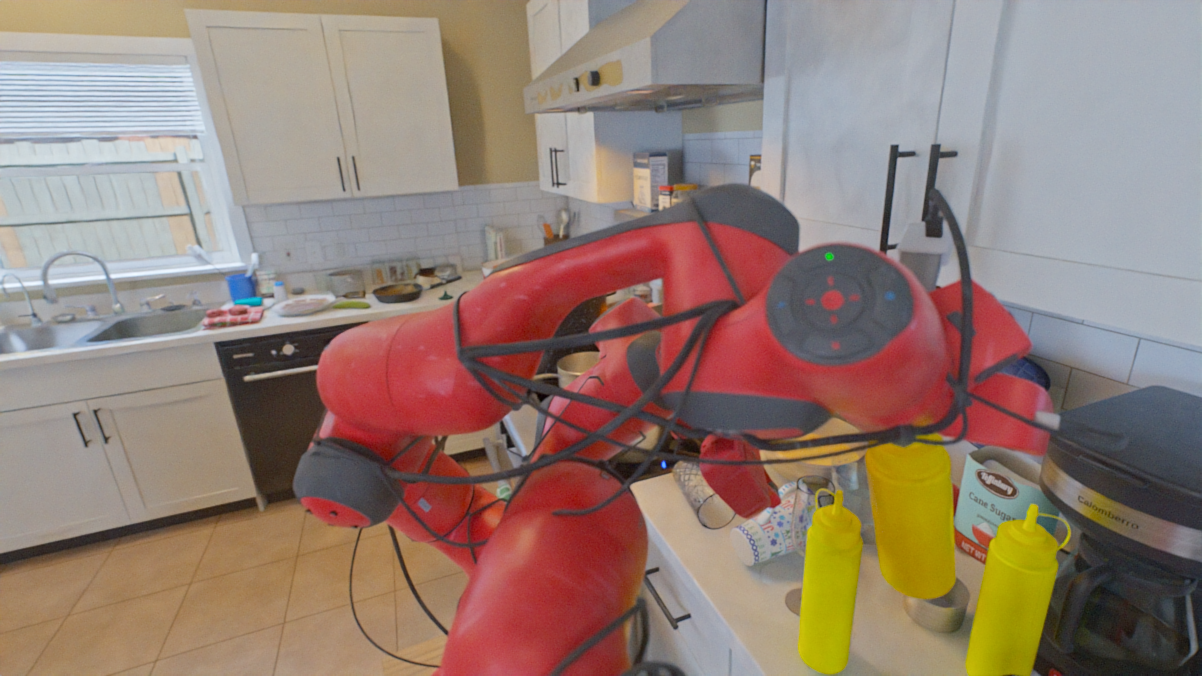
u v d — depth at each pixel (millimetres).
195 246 2687
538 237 3366
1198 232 519
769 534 924
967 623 815
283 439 2565
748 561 928
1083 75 582
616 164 1940
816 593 713
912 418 362
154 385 2316
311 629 1982
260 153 2474
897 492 535
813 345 285
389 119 2620
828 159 930
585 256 437
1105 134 572
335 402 482
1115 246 578
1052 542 648
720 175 1810
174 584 2222
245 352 2405
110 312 2690
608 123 1890
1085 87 582
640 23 1137
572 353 1706
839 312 285
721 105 1746
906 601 830
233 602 2118
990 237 696
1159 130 533
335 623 2002
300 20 2389
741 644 800
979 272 708
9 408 2168
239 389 2440
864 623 823
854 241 895
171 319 2659
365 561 2300
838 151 907
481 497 836
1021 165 650
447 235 3169
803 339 293
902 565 584
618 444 370
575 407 604
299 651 1896
